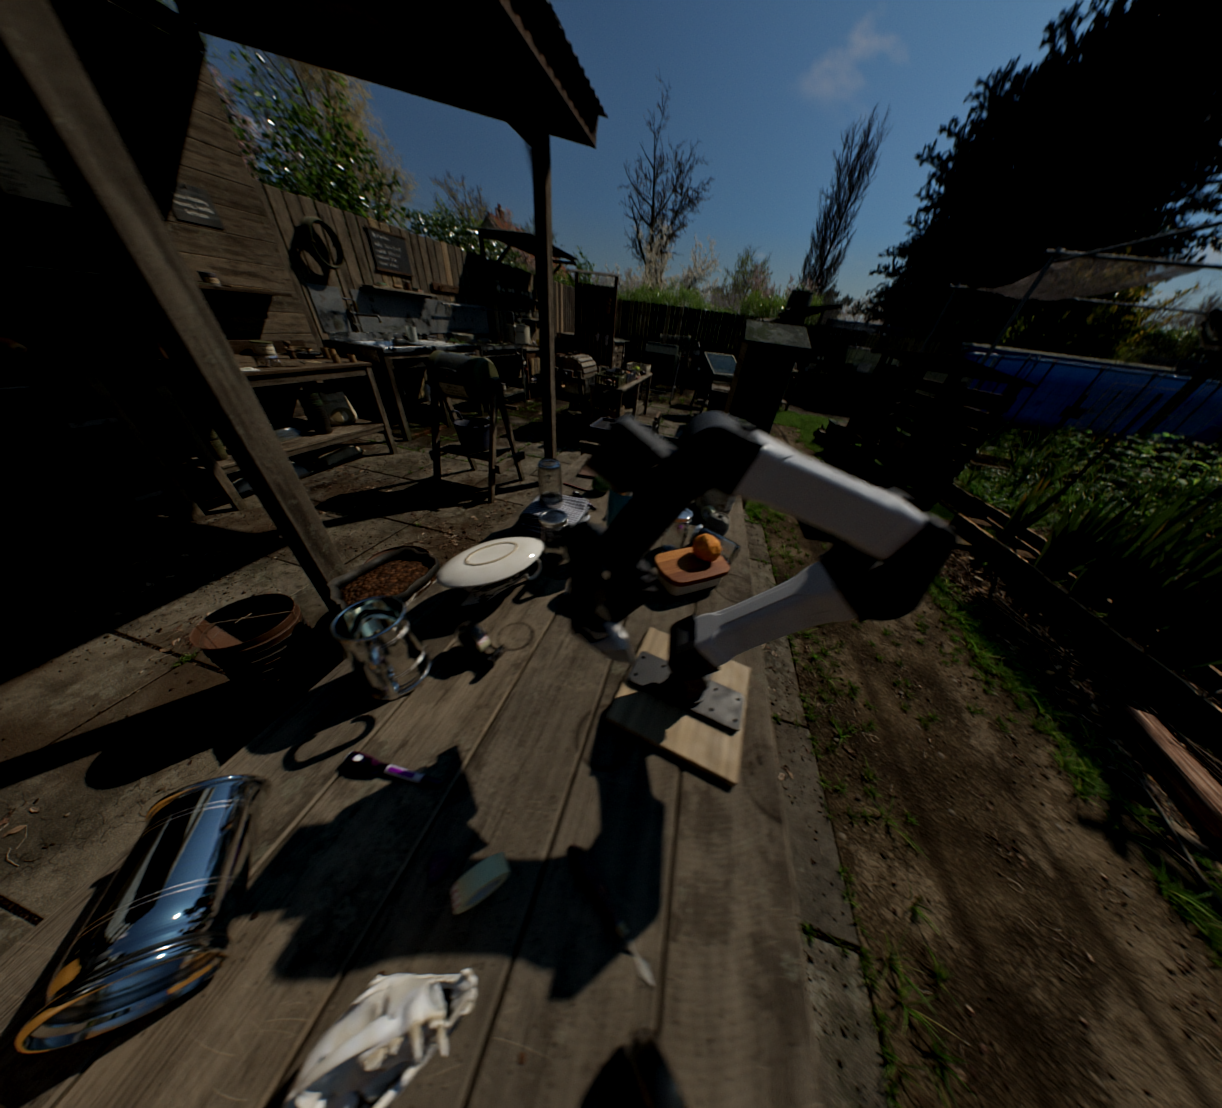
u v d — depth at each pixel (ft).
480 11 3.968
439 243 12.874
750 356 7.624
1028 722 4.839
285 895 1.104
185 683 3.968
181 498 6.274
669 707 1.756
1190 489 11.650
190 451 6.876
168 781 3.203
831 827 3.499
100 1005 0.855
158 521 6.371
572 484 4.057
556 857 1.254
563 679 1.872
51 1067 0.830
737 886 1.245
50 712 3.567
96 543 5.709
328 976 0.984
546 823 1.336
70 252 5.663
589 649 2.062
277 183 12.591
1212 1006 2.765
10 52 1.654
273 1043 0.888
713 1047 0.958
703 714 1.712
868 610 1.149
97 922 0.842
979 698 5.114
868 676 5.229
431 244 12.549
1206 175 30.068
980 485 12.904
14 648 4.092
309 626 3.799
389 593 3.617
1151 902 3.289
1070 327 26.395
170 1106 0.807
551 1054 0.920
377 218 15.361
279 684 3.565
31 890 2.573
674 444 7.708
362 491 8.171
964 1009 2.605
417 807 1.332
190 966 0.949
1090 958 2.903
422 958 1.029
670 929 1.137
